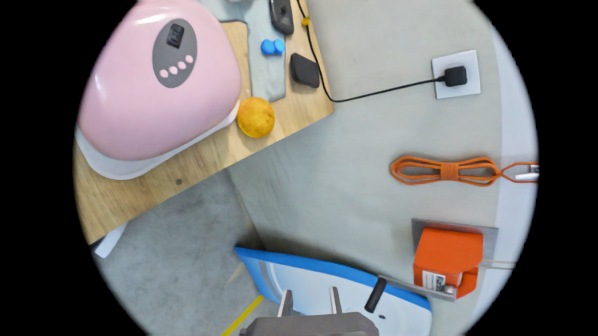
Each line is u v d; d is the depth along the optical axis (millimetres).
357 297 813
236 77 247
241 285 1247
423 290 433
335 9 455
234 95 251
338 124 595
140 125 170
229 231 1197
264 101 354
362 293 786
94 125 151
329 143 646
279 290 1121
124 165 223
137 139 175
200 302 1043
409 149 500
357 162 613
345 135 597
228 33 330
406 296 683
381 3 393
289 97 441
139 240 844
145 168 240
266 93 390
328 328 151
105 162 207
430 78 404
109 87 146
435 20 350
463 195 461
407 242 626
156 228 904
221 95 229
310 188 801
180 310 957
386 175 572
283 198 954
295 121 455
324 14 476
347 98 543
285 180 881
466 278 465
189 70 192
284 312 188
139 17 153
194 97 201
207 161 309
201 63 201
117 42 142
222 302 1143
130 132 168
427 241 506
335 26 475
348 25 456
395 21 394
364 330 146
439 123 432
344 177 670
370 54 457
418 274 461
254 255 1084
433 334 735
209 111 223
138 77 159
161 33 169
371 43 445
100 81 140
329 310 969
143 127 173
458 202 476
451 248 459
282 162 838
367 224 699
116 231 642
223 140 328
